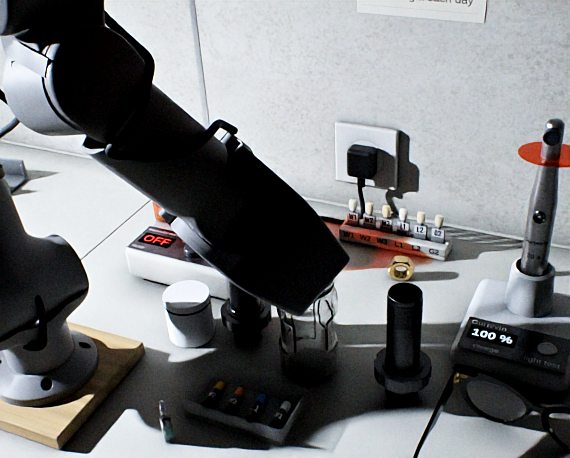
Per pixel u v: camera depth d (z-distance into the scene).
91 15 0.483
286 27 0.955
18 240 0.703
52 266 0.724
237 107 1.051
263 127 1.050
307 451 0.704
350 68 0.946
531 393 0.748
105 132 0.479
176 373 0.800
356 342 0.824
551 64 0.839
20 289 0.702
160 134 0.506
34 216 1.085
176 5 1.008
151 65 0.497
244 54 1.002
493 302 0.813
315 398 0.759
